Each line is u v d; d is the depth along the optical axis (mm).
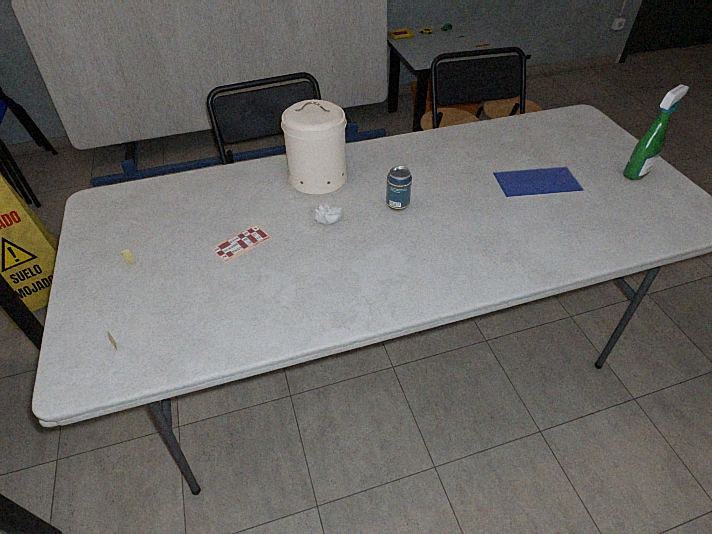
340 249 1215
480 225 1279
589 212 1319
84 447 1604
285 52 2570
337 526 1440
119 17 2249
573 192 1381
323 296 1107
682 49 3934
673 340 1911
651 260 1194
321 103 1307
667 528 1433
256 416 1686
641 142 1351
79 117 2448
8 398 1727
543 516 1459
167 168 2486
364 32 2633
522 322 1974
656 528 1433
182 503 1483
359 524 1444
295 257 1195
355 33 2622
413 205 1337
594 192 1381
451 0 2982
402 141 1565
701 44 4014
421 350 1879
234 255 1198
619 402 1724
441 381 1784
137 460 1575
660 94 3373
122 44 2317
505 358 1853
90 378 956
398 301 1097
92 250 1210
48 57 2254
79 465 1562
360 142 1560
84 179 2653
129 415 1685
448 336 1925
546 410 1703
